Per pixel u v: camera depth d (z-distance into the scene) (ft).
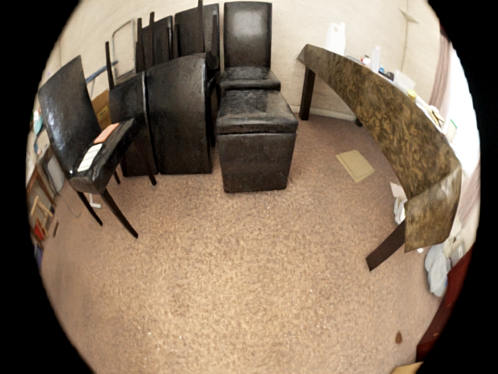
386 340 0.993
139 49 1.969
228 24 3.167
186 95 2.665
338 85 2.722
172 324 1.536
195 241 2.488
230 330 1.626
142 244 2.294
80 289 1.062
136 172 3.278
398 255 2.050
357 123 5.534
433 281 0.963
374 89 1.711
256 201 3.066
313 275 2.148
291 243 2.526
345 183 3.409
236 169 2.722
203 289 1.990
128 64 3.495
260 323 1.712
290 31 3.694
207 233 2.602
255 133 2.323
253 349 1.448
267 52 3.767
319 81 4.807
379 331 1.198
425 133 0.856
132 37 2.788
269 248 2.475
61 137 0.853
